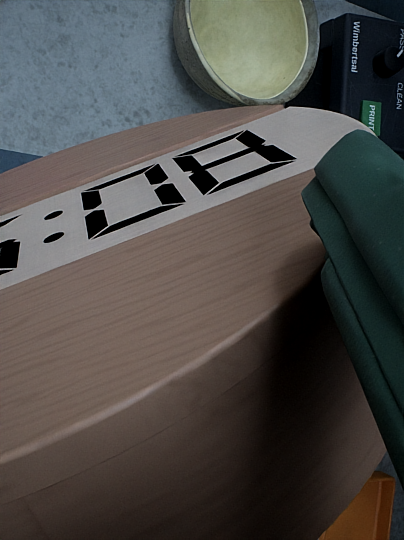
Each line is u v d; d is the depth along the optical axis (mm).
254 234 95
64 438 65
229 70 517
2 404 74
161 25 504
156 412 69
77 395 70
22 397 74
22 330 90
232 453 76
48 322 90
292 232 91
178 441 71
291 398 79
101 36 478
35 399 72
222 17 513
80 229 125
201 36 507
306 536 87
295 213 97
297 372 79
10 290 105
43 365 79
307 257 83
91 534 71
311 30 496
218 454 75
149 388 68
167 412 69
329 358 83
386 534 632
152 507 73
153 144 167
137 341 77
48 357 80
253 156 132
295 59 506
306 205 69
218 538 79
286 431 80
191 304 81
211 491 76
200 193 122
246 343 72
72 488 68
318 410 83
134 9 491
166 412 69
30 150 454
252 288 80
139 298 87
